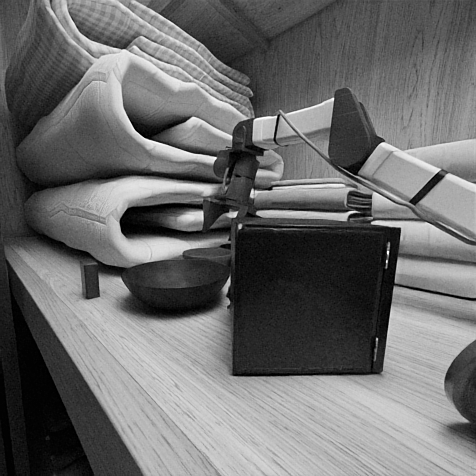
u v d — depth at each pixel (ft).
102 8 1.800
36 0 1.544
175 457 0.468
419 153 1.417
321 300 0.662
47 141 2.133
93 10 1.794
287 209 2.117
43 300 1.220
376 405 0.608
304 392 0.643
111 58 1.424
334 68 2.644
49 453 2.733
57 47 1.678
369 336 0.688
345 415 0.575
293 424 0.547
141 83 1.551
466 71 1.987
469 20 1.950
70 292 1.347
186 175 2.153
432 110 2.141
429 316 1.139
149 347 0.835
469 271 1.336
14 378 1.550
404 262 1.532
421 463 0.476
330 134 1.246
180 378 0.686
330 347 0.688
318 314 0.669
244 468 0.454
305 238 0.634
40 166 2.675
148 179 1.710
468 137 2.011
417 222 1.472
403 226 1.498
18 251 2.498
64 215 1.987
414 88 2.208
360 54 2.467
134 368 0.724
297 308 0.662
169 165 1.788
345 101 1.180
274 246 0.634
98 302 1.215
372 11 2.370
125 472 0.508
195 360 0.770
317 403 0.608
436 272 1.420
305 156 2.974
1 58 3.277
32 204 3.065
